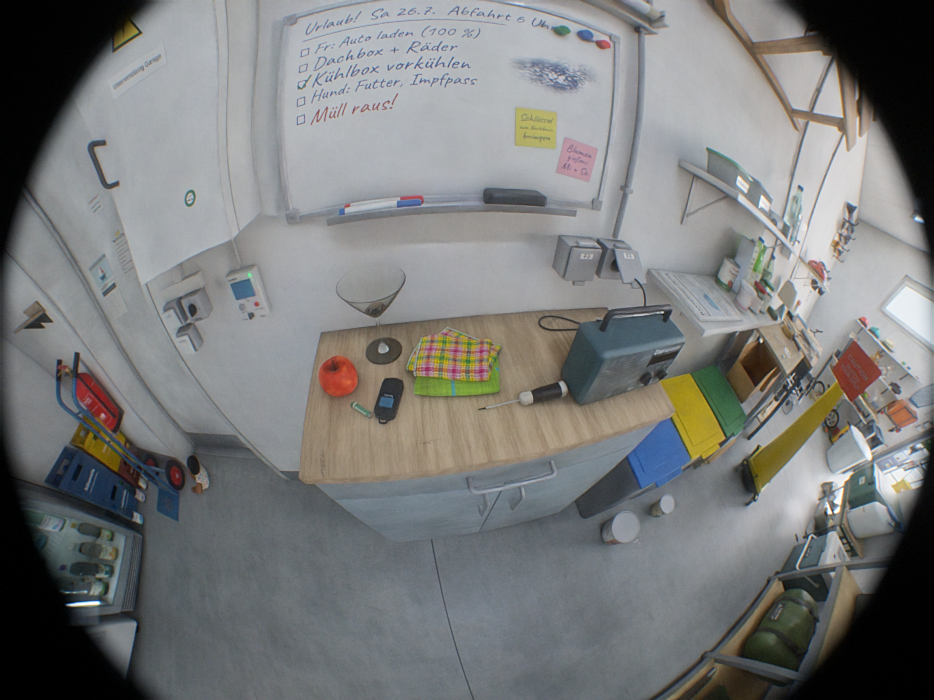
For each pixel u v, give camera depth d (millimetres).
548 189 469
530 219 522
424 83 294
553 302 688
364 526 1085
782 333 832
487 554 1036
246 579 702
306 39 151
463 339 575
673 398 960
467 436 458
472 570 980
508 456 435
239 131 219
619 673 418
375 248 507
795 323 987
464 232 521
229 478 1094
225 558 736
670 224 559
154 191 153
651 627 601
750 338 1180
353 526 1077
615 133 390
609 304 728
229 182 250
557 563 991
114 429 439
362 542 1028
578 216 528
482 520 846
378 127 338
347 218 394
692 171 393
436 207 414
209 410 971
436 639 714
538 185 461
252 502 1041
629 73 268
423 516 675
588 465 621
